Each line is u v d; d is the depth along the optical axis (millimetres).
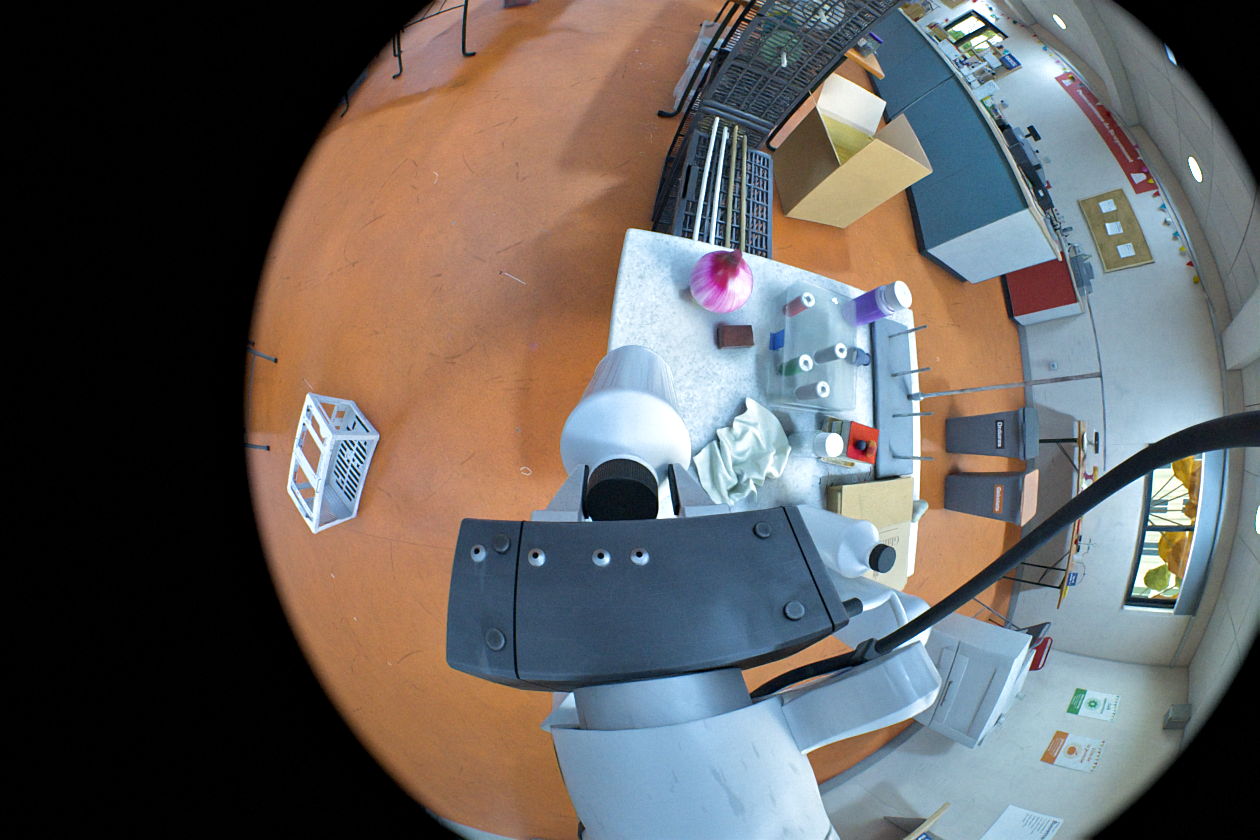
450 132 502
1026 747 996
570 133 833
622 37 878
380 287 457
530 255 802
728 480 385
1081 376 303
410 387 567
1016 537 2784
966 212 1558
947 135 1551
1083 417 2385
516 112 673
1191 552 938
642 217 1015
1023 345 3030
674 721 50
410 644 386
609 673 53
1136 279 1680
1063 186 2203
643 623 67
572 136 840
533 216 796
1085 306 2302
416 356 580
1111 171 1541
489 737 435
